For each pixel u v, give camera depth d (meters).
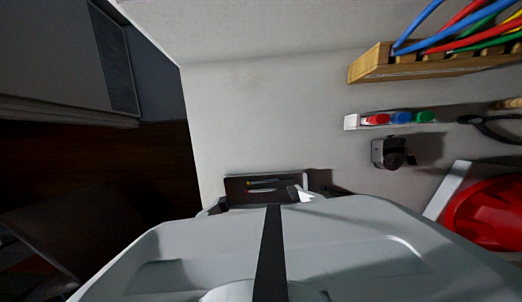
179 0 0.115
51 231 0.662
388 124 0.195
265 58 0.204
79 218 0.766
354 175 0.234
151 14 0.127
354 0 0.122
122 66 1.000
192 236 0.083
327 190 0.236
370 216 0.070
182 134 1.180
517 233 0.173
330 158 0.230
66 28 0.700
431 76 0.186
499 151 0.209
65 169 1.345
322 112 0.215
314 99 0.212
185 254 0.070
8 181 1.429
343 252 0.056
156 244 0.082
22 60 0.563
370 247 0.055
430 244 0.050
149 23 0.136
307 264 0.054
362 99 0.207
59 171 1.356
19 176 1.404
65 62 0.694
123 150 1.254
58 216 0.710
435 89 0.197
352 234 0.061
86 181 1.359
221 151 0.241
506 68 0.186
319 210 0.083
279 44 0.177
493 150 0.210
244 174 0.239
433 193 0.231
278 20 0.140
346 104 0.210
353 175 0.234
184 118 1.147
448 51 0.146
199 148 0.243
